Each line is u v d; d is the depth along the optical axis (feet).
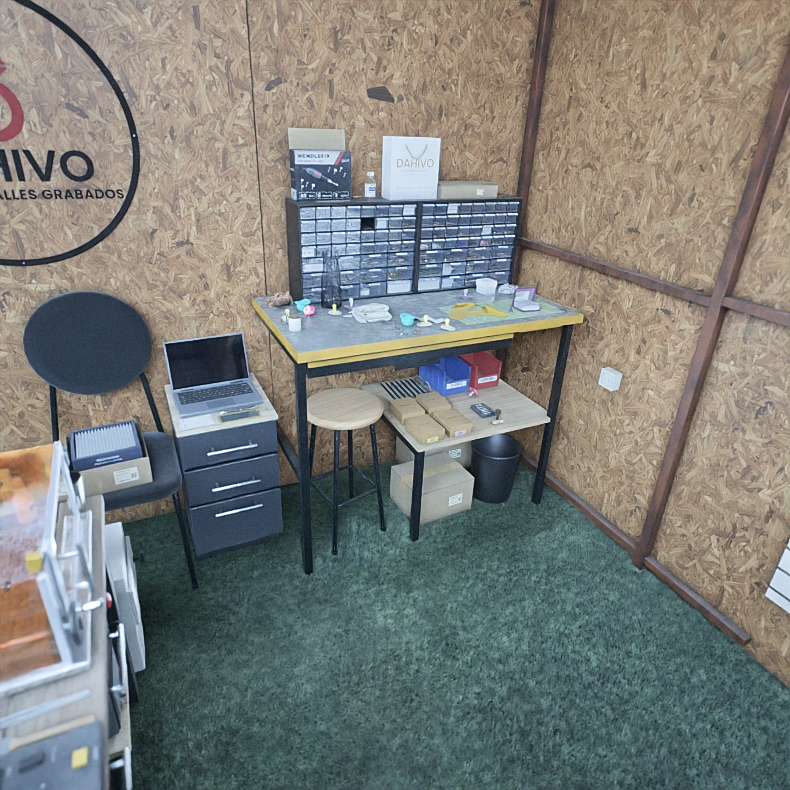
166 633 6.237
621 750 5.259
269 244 7.117
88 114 5.774
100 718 2.986
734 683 5.975
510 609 6.711
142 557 6.003
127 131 5.976
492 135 7.850
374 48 6.707
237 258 7.016
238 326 7.384
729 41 5.443
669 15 5.949
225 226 6.797
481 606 6.727
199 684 5.704
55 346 6.308
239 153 6.534
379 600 6.731
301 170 6.548
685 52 5.852
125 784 2.939
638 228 6.706
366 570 7.198
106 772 2.776
